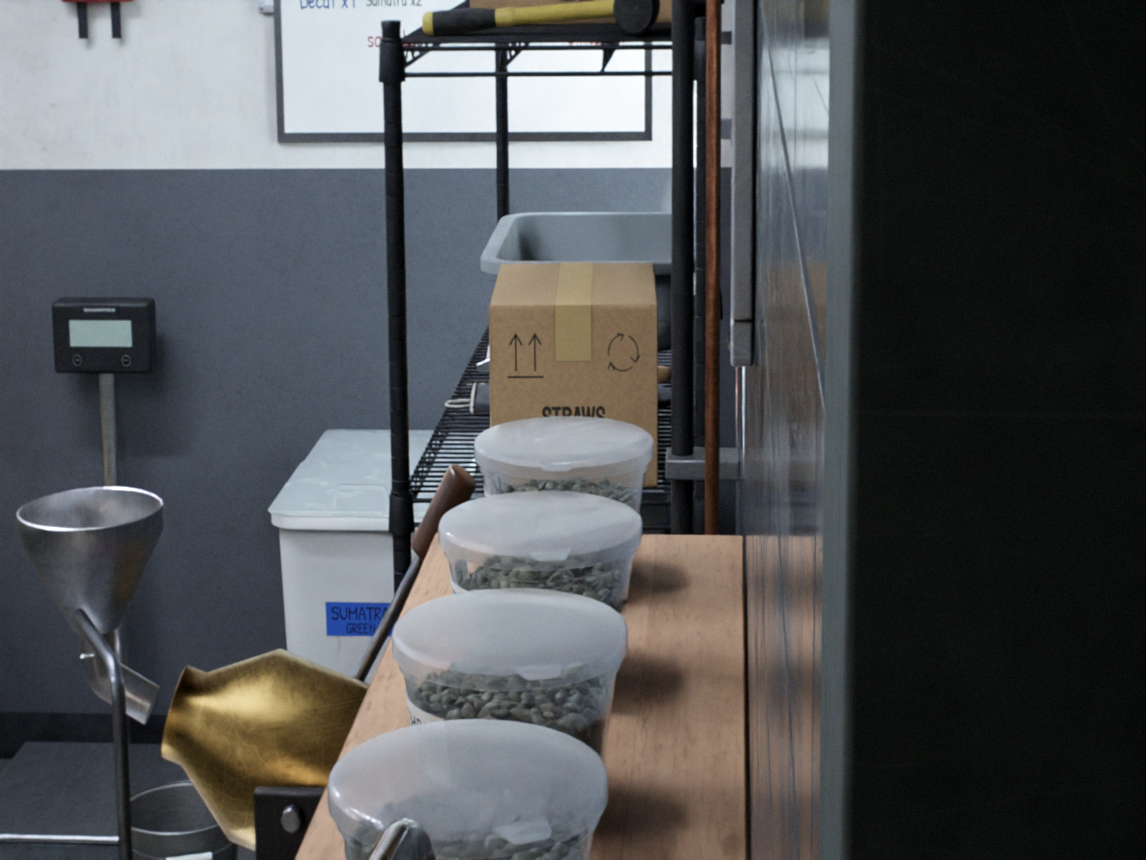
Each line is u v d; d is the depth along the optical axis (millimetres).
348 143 5279
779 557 471
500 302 2965
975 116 173
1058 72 172
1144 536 178
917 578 180
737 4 969
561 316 2943
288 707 1659
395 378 2928
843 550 184
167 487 5466
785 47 441
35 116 5332
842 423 186
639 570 1474
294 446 5421
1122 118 172
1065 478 178
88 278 5391
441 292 5323
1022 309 175
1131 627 179
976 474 178
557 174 5250
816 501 268
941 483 178
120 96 5306
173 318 5390
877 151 174
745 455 1627
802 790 314
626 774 1151
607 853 1062
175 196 5337
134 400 5435
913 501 179
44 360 5436
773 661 530
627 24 2895
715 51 2195
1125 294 175
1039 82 172
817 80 272
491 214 5280
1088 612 179
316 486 5134
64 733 5603
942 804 183
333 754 1651
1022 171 174
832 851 200
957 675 181
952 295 176
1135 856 183
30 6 5286
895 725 182
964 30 172
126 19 5272
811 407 287
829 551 210
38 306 5414
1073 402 176
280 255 5341
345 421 5399
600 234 4194
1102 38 171
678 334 2647
